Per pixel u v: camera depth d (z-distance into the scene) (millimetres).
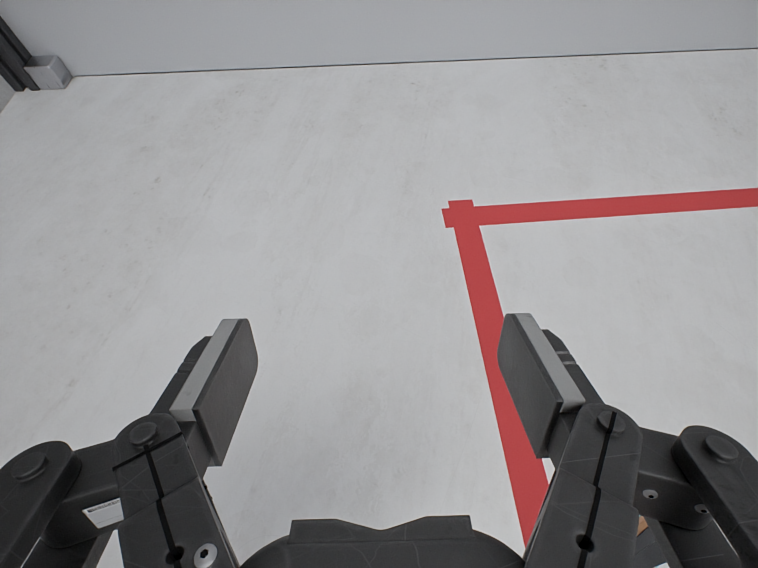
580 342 279
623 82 454
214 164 379
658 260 318
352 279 307
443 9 427
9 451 240
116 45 434
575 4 433
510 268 313
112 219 341
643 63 476
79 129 407
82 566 72
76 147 392
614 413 77
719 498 64
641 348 276
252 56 456
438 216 343
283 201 352
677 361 271
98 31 420
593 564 51
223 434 95
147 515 57
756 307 294
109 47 435
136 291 301
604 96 439
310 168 376
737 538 60
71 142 396
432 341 279
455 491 228
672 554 74
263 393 259
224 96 439
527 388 100
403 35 448
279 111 424
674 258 319
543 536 54
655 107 428
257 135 402
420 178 368
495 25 446
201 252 322
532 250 323
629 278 308
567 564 51
